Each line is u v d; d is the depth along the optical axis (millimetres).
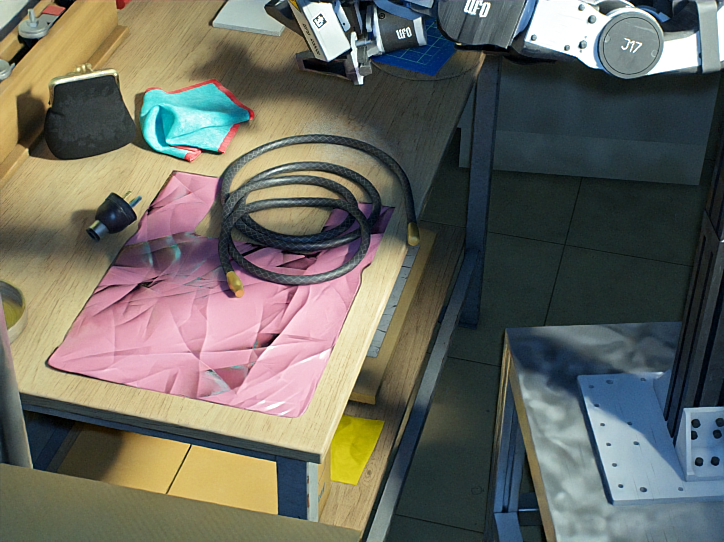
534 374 1860
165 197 1669
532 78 2921
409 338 2327
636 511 1674
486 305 2709
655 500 1680
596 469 1727
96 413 1397
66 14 1825
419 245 2467
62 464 1820
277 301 1521
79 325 1485
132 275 1553
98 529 1040
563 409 1809
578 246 2860
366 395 2171
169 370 1433
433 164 1733
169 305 1513
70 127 1691
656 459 1728
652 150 2996
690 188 3027
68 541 1030
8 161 1704
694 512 1674
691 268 2809
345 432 2151
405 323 2356
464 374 2554
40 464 2112
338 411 1391
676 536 1645
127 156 1737
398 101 1848
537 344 1908
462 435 2432
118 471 1812
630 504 1681
